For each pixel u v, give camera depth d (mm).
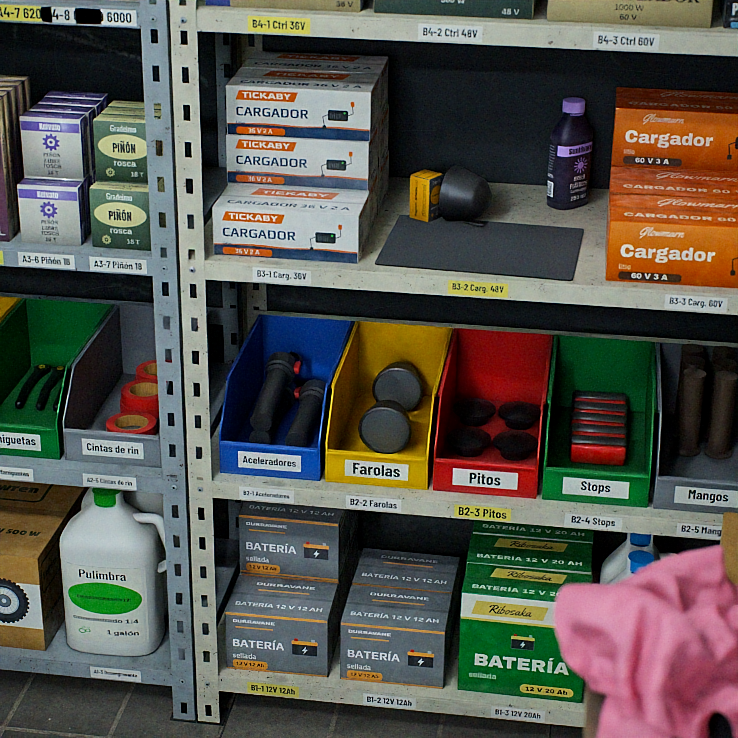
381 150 2373
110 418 2497
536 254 2251
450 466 2329
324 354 2615
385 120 2394
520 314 2625
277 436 2488
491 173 2534
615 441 2409
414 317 2654
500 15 2048
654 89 2396
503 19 2048
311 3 2077
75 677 2657
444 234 2318
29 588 2520
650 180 2286
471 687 2481
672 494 2296
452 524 2806
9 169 2264
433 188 2345
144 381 2574
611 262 2160
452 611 2568
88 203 2293
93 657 2554
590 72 2445
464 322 2645
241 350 2480
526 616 2412
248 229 2219
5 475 2417
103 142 2235
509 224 2359
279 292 2671
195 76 2114
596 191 2503
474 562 2489
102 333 2551
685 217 2149
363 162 2260
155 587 2527
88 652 2560
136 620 2524
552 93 2467
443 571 2595
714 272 2148
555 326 2625
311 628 2478
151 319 2635
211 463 2417
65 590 2527
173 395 2316
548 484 2318
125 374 2681
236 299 2682
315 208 2210
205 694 2529
